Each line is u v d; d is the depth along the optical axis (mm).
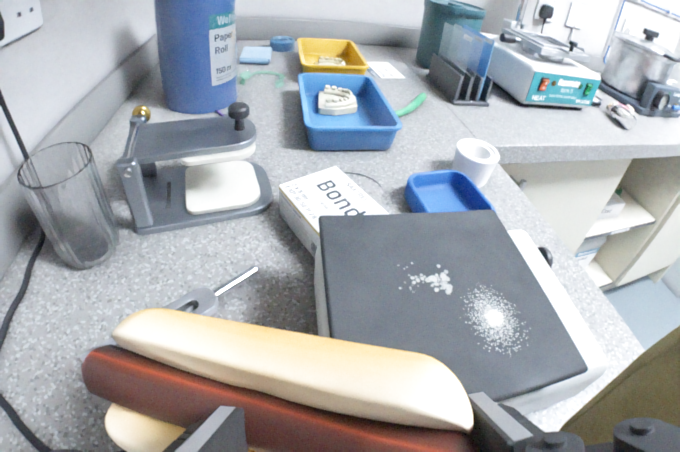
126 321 107
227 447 72
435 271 211
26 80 279
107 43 468
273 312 259
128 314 231
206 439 65
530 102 700
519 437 59
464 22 747
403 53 933
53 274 241
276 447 82
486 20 1004
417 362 84
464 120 610
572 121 686
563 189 718
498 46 771
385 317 179
